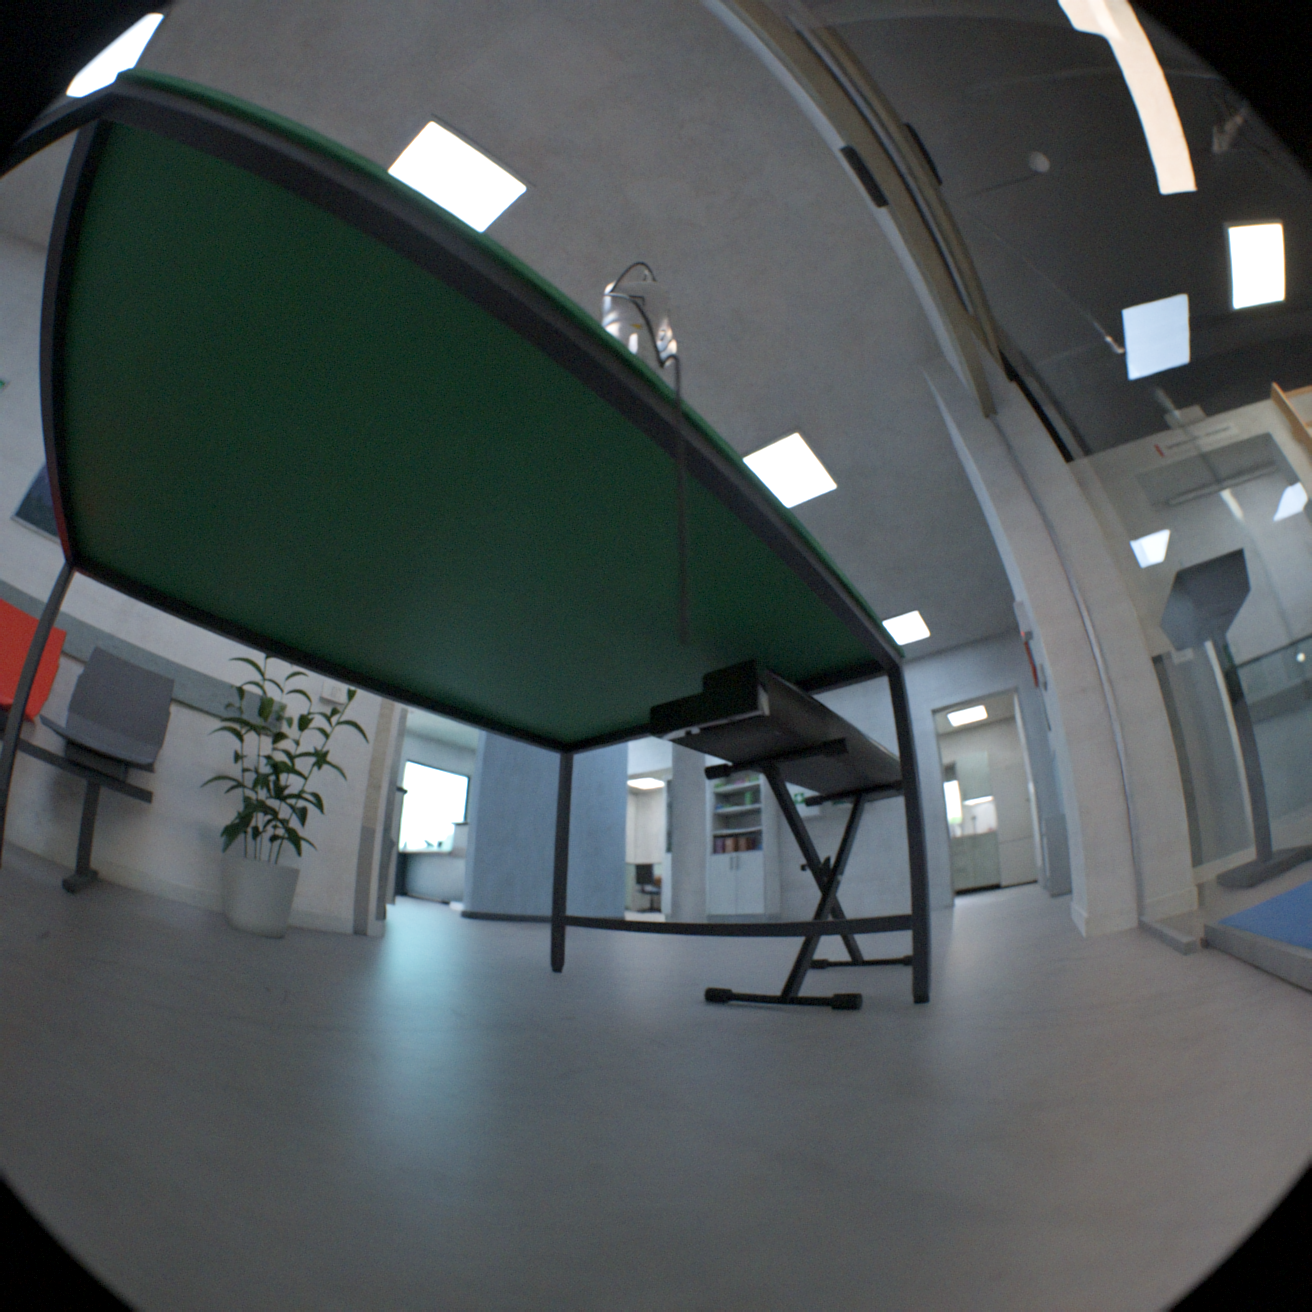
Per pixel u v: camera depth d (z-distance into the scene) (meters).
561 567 0.973
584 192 1.533
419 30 0.673
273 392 0.544
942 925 2.623
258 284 0.386
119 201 0.176
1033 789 4.226
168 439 0.564
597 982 1.500
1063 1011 0.580
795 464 2.991
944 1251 0.144
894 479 3.054
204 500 0.714
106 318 0.318
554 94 1.084
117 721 1.202
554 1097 0.526
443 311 0.485
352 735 2.147
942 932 2.258
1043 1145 0.231
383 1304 0.097
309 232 0.347
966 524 3.368
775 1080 0.589
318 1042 0.542
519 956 2.012
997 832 6.352
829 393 2.503
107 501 0.645
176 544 0.815
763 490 0.776
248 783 1.702
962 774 7.301
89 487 0.594
